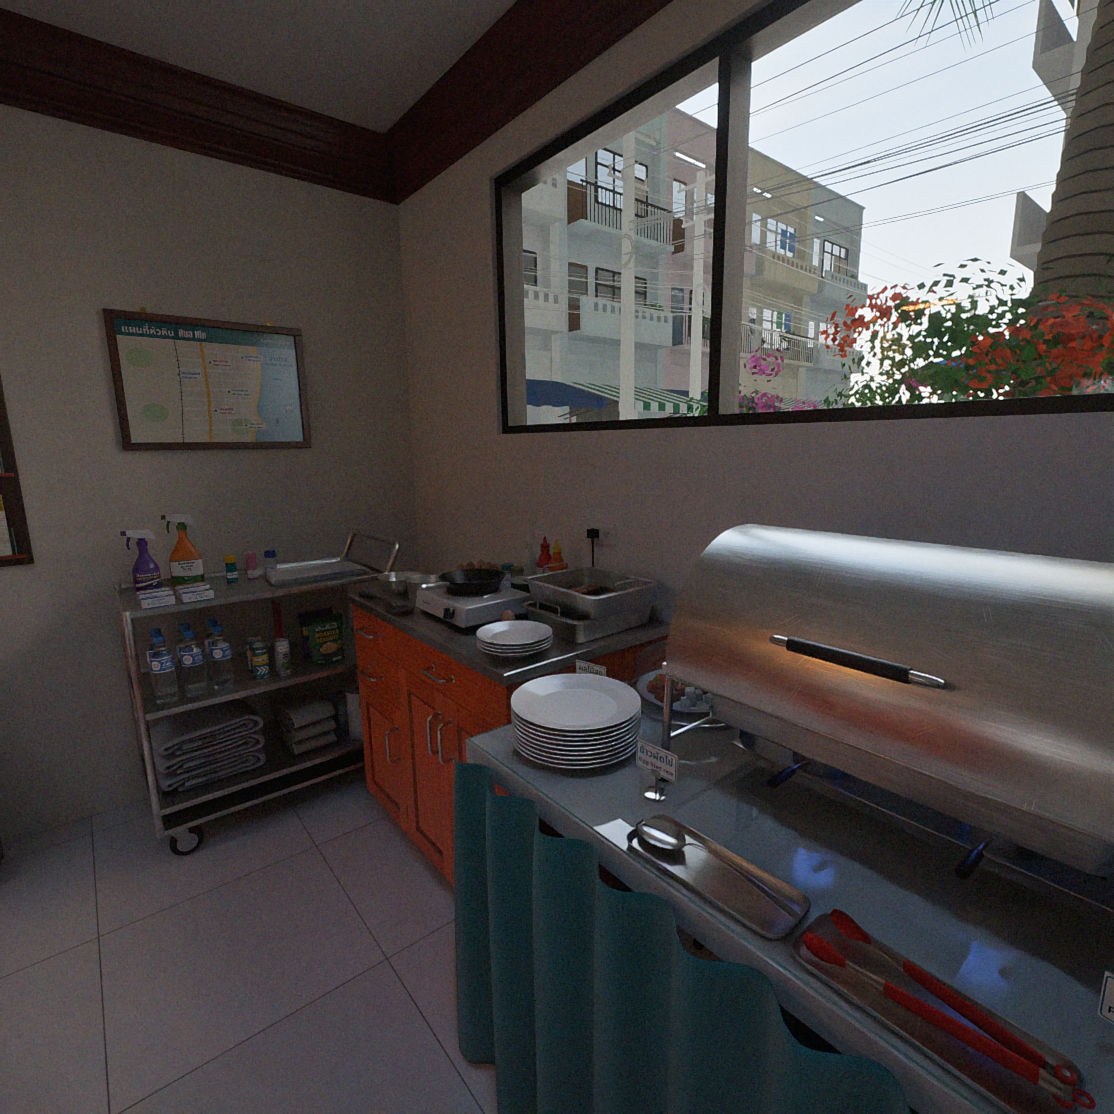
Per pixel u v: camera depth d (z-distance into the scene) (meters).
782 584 0.885
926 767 0.701
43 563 2.050
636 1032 0.864
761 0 1.281
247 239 2.306
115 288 2.074
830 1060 0.602
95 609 2.159
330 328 2.543
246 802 2.069
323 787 2.404
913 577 0.781
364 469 2.719
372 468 2.742
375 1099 1.253
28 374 1.962
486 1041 1.286
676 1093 0.760
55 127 1.925
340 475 2.654
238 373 2.341
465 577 1.886
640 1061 0.875
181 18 1.809
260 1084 1.286
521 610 1.755
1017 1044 0.566
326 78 2.113
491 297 2.190
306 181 2.405
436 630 1.661
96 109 1.970
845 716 0.769
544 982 0.984
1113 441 0.938
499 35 1.869
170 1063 1.332
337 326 2.561
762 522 1.438
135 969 1.574
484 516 2.422
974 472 1.087
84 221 1.999
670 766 0.988
